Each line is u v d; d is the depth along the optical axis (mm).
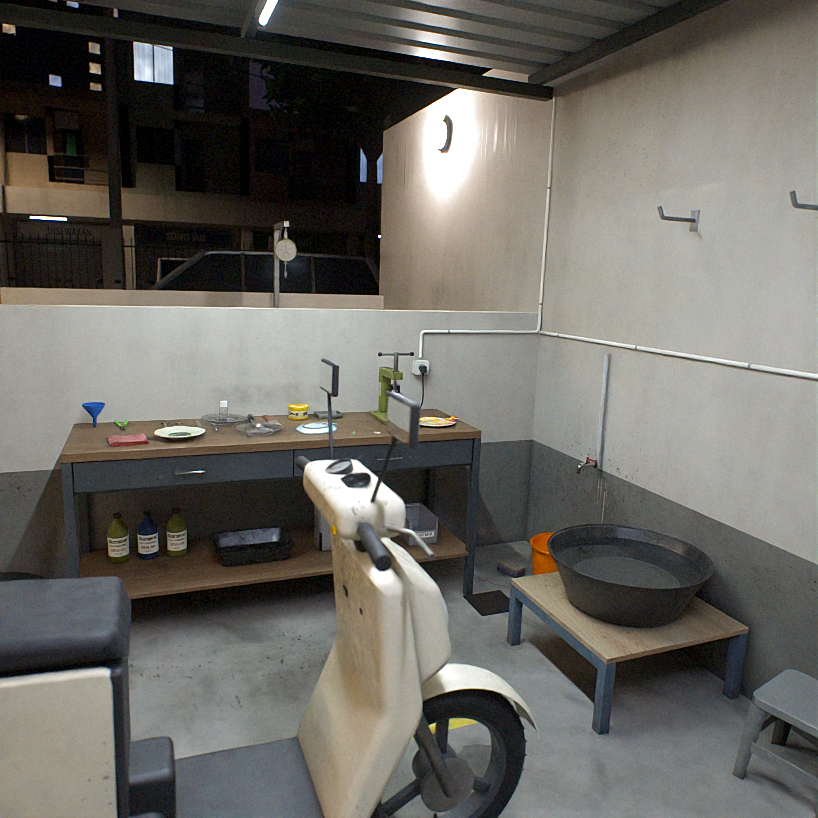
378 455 2854
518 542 3824
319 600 3057
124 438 2595
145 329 2906
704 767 2060
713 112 2469
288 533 3075
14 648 1131
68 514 2440
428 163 4949
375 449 2844
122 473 2489
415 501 3548
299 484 3296
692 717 2303
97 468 2453
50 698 1147
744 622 2425
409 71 3142
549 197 3482
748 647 2411
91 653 1174
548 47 3088
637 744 2158
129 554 2902
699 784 1987
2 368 2732
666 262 2728
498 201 3999
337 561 1595
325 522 3036
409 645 1356
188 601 3001
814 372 2133
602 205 3095
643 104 2813
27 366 2765
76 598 1297
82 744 1183
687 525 2673
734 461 2444
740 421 2413
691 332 2616
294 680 2443
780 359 2248
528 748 2125
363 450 2825
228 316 3023
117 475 2483
